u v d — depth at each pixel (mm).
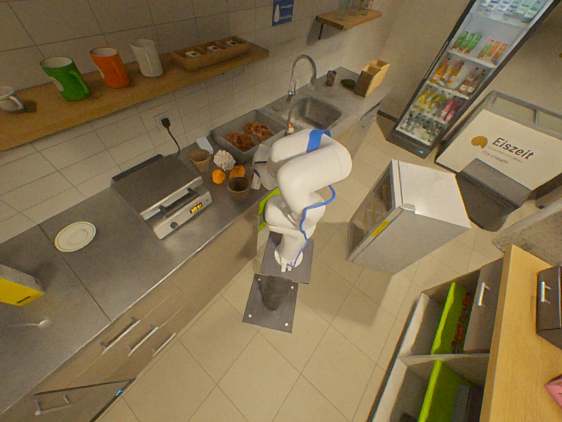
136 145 1090
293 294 1767
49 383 729
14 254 867
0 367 671
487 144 2484
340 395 1434
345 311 1745
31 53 668
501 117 2281
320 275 1897
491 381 799
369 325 1703
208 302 1569
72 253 893
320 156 450
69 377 796
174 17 903
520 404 757
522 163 2392
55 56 648
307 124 1918
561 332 827
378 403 1431
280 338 1587
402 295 1870
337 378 1485
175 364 1437
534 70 2339
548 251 1940
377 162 2883
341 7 1746
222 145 1328
